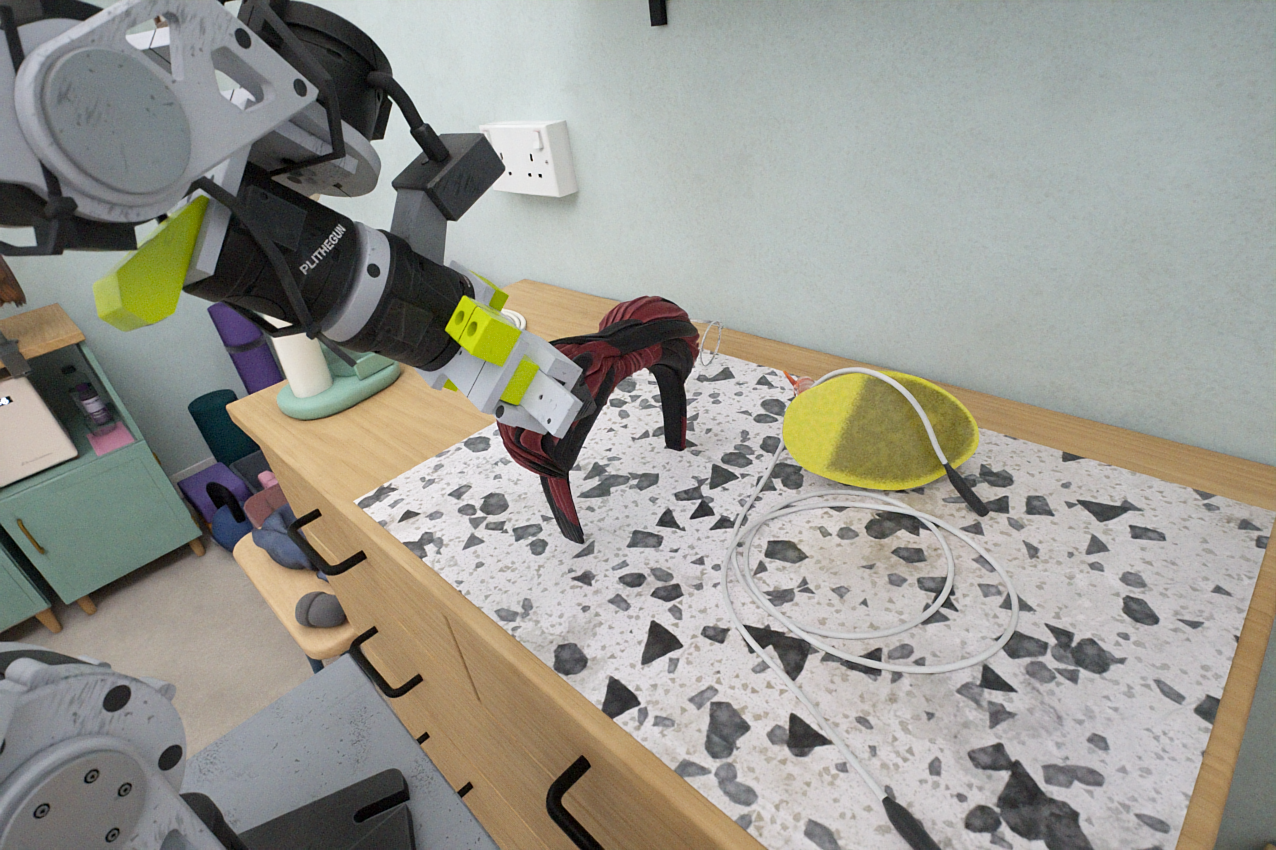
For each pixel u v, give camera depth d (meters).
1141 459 0.487
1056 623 0.377
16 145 0.187
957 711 0.340
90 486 1.786
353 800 0.348
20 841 0.193
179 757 0.247
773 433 0.577
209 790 0.375
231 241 0.262
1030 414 0.553
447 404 0.706
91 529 1.816
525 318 0.886
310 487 0.623
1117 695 0.336
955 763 0.318
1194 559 0.402
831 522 0.473
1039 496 0.467
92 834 0.212
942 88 0.513
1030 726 0.328
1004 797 0.302
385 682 0.740
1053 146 0.479
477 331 0.311
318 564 0.639
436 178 0.324
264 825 0.343
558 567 0.471
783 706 0.356
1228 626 0.361
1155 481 0.464
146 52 0.249
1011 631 0.372
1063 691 0.342
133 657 1.747
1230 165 0.417
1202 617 0.367
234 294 0.282
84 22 0.198
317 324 0.295
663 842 0.401
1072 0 0.434
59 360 2.039
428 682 0.727
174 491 1.936
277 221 0.267
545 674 0.396
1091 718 0.328
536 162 0.846
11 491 1.702
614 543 0.484
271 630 1.764
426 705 0.814
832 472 0.484
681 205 0.755
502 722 0.559
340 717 0.405
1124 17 0.420
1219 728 0.316
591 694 0.378
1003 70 0.479
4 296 1.566
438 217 0.337
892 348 0.649
